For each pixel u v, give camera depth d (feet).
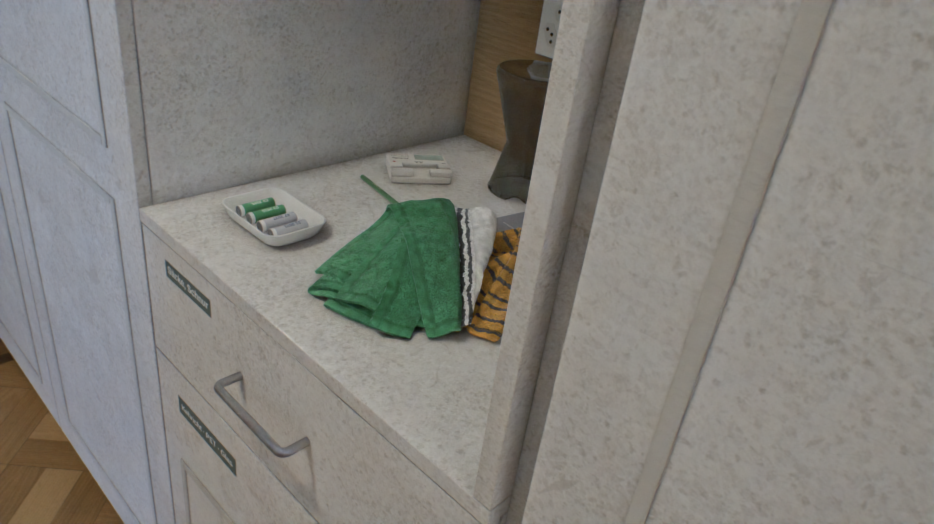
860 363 0.991
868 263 0.947
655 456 1.286
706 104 1.047
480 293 2.460
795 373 1.063
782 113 0.964
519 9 3.519
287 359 2.245
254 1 2.797
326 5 3.041
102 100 2.777
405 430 1.899
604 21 1.167
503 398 1.542
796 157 0.976
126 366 3.553
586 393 1.378
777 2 0.939
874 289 0.951
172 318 2.890
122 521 4.932
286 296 2.389
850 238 0.955
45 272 4.226
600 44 1.187
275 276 2.490
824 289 0.998
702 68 1.036
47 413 5.727
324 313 2.329
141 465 3.872
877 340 0.966
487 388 2.094
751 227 1.046
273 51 2.952
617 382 1.315
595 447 1.401
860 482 1.038
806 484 1.100
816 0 0.897
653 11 1.066
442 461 1.817
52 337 4.553
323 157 3.386
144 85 2.627
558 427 1.460
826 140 0.943
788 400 1.083
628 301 1.246
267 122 3.078
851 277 0.968
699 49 1.031
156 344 3.125
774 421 1.109
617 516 1.410
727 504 1.215
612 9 1.169
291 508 2.552
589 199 1.329
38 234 4.093
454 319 2.262
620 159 1.178
